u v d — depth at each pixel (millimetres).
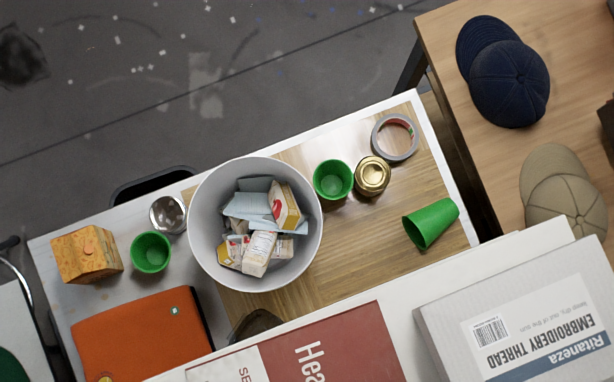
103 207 3085
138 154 3103
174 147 3106
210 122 3114
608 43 2304
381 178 2080
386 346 1388
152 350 2109
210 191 2003
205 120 3115
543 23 2309
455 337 1264
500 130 2282
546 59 2300
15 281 2314
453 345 1263
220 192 2066
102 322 2109
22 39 3142
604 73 2296
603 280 1272
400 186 2187
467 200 2928
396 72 3132
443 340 1264
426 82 3129
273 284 2038
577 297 1270
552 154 2254
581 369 1260
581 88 2292
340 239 2174
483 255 1412
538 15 2311
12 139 3108
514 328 1265
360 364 1385
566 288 1271
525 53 2191
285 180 2049
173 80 3129
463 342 1264
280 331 1400
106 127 3112
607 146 2278
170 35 3144
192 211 1917
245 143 3107
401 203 2183
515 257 1411
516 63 2178
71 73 3131
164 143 3107
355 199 2183
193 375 1383
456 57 2296
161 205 2078
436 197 2184
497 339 1264
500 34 2286
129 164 3100
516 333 1265
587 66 2298
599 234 2164
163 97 3123
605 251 2252
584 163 2274
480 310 1268
